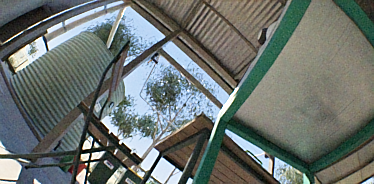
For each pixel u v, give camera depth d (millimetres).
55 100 1680
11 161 348
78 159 388
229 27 1947
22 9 776
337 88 182
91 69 2232
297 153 314
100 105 2441
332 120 215
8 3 596
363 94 147
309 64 198
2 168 247
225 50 2135
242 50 2038
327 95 201
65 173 1263
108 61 2516
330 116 215
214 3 1858
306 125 260
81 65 2096
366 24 90
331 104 203
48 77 1680
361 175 1698
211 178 934
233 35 1980
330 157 240
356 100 162
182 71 1809
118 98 2977
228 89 2340
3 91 864
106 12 1842
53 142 727
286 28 175
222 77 2396
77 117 898
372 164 1431
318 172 2298
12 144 469
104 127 524
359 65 135
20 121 957
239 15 1803
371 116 145
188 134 727
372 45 100
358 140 169
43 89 1572
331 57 167
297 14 155
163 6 2157
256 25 1766
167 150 895
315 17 154
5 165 280
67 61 1953
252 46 1909
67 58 1987
